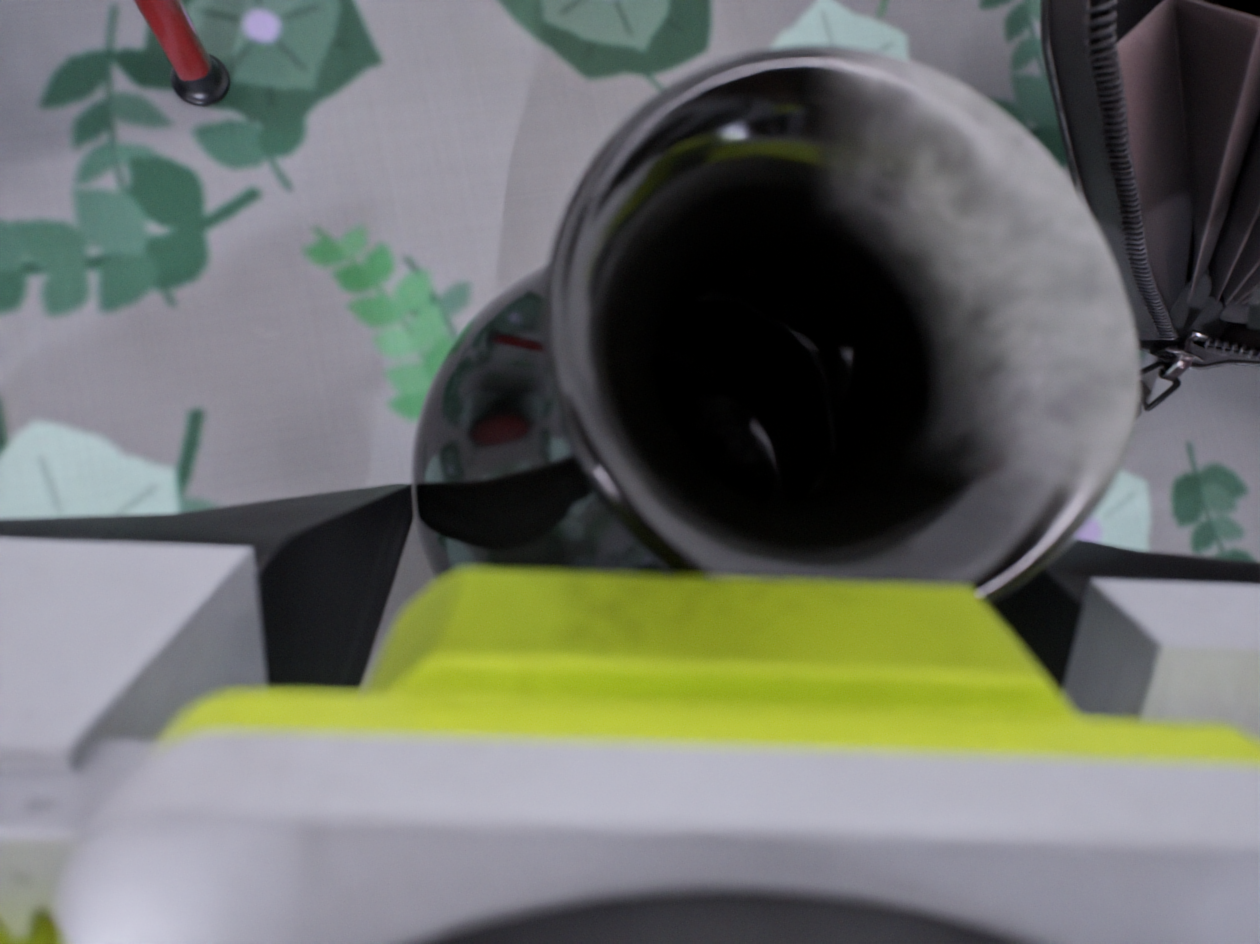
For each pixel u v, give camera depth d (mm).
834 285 87
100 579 71
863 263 82
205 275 186
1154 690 70
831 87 71
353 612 109
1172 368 209
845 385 99
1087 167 162
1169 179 173
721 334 176
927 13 222
